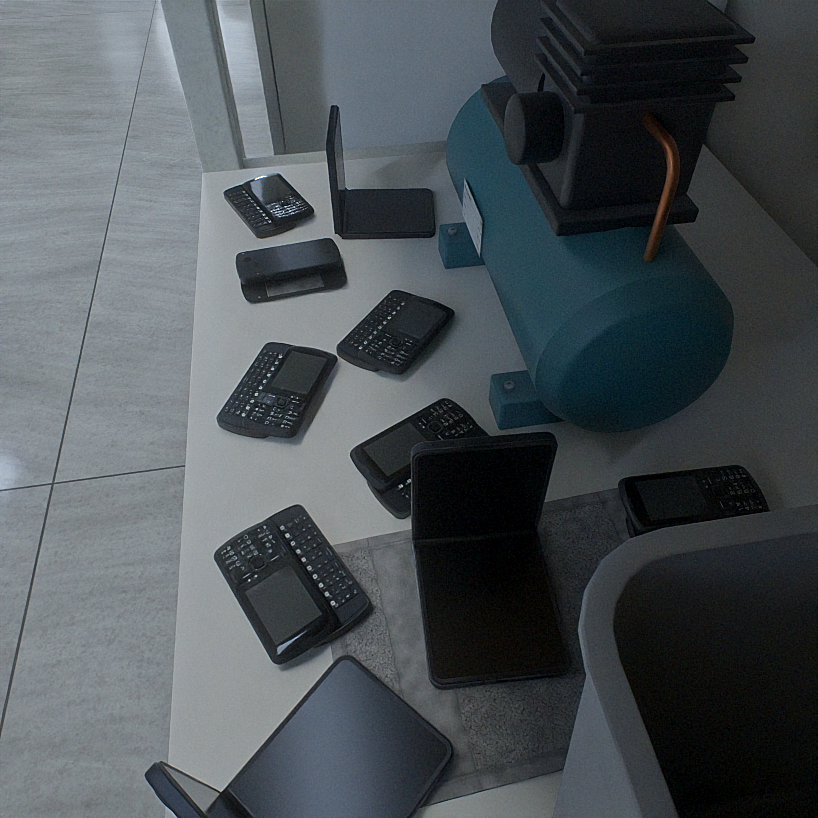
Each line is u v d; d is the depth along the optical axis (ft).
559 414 1.797
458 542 1.744
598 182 1.626
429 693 1.526
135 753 1.948
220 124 2.897
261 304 2.436
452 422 2.000
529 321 1.757
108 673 2.098
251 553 1.716
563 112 1.574
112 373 2.951
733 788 1.328
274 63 3.207
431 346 2.290
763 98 2.845
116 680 2.084
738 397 2.133
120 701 2.043
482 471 1.555
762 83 2.839
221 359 2.252
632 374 1.649
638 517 1.768
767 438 2.024
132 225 3.690
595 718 0.670
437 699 1.517
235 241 2.690
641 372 1.649
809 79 2.579
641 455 1.984
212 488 1.912
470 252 2.523
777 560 0.707
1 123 4.467
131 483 2.568
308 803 1.359
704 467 1.955
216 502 1.881
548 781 1.421
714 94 1.508
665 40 1.407
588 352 1.608
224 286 2.504
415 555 1.724
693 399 1.807
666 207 1.494
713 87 1.499
